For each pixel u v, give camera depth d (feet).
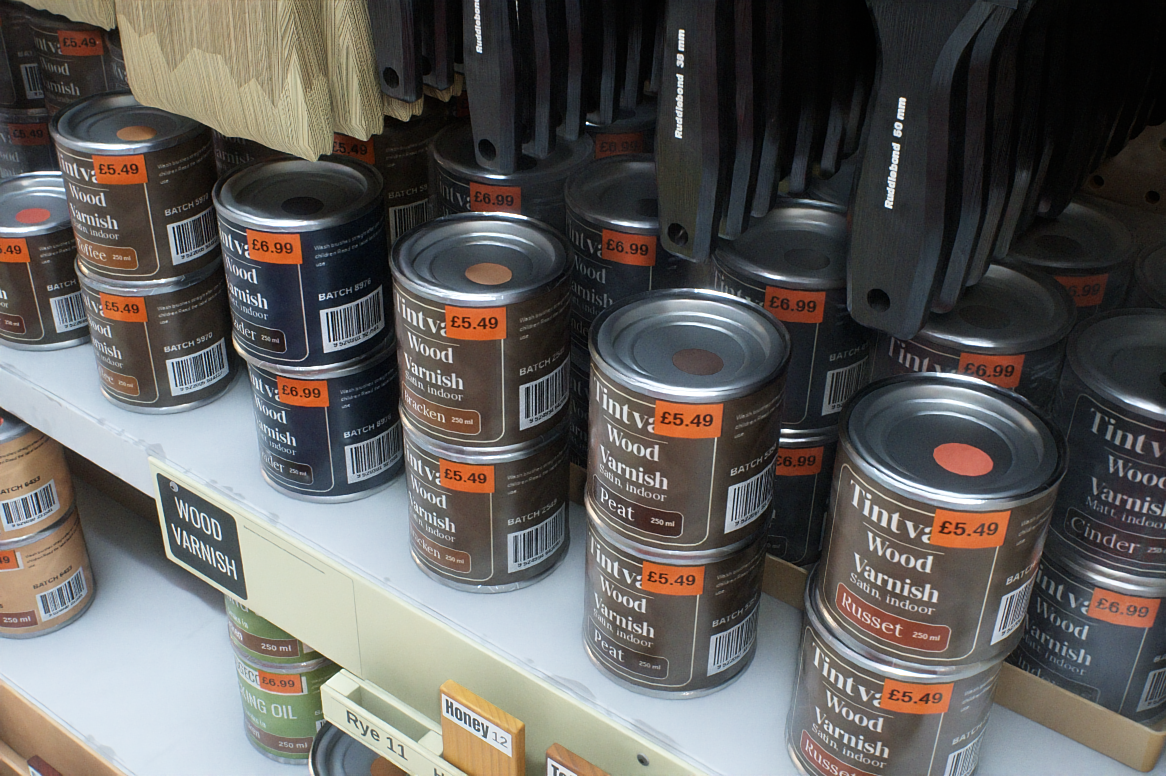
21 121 2.842
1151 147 1.974
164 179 2.187
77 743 2.643
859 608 1.568
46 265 2.489
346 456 2.169
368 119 1.821
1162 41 1.768
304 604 2.200
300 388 2.092
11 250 2.459
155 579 3.028
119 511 3.223
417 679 2.090
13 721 2.817
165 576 3.037
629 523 1.721
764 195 1.556
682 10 1.321
